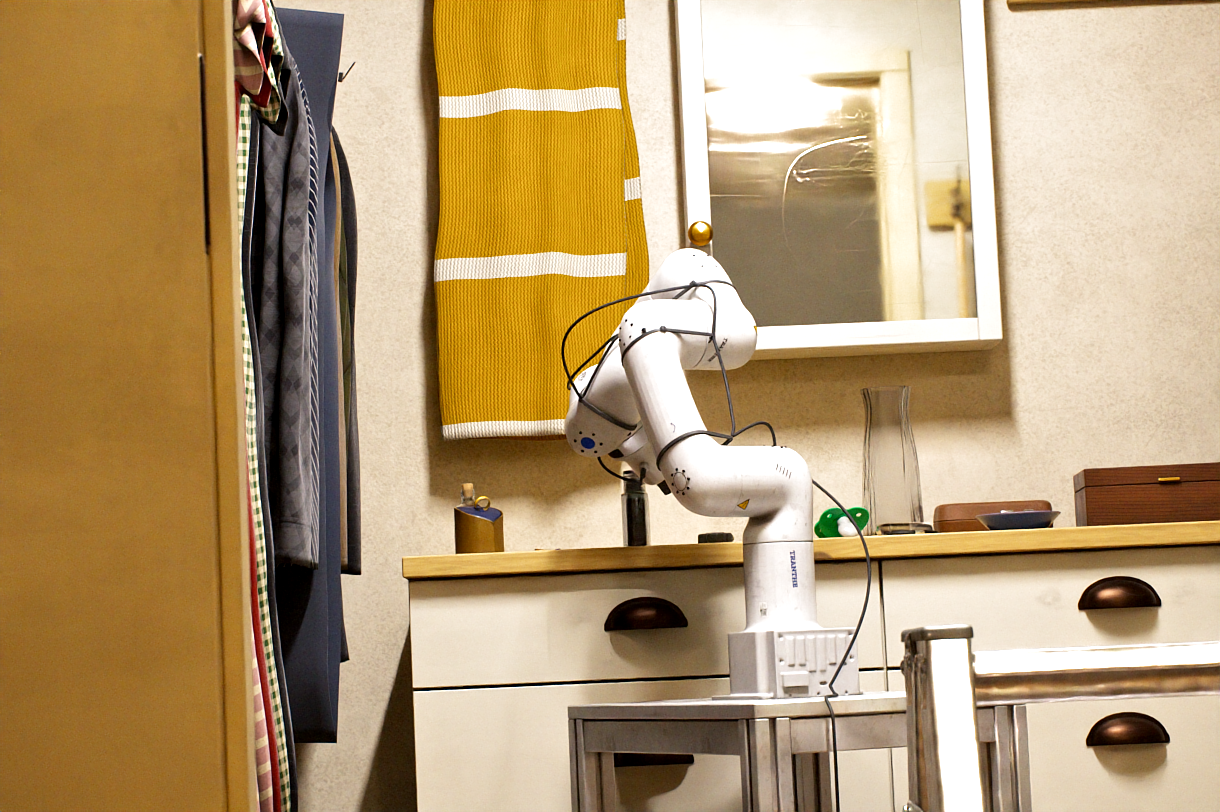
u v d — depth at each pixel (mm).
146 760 1262
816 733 2851
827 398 3865
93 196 1282
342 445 3460
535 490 3852
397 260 3882
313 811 3811
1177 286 3879
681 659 3432
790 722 2839
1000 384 3867
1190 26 3914
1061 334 3873
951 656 1800
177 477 1279
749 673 3052
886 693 3078
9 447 1260
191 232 1292
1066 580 3442
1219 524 3427
